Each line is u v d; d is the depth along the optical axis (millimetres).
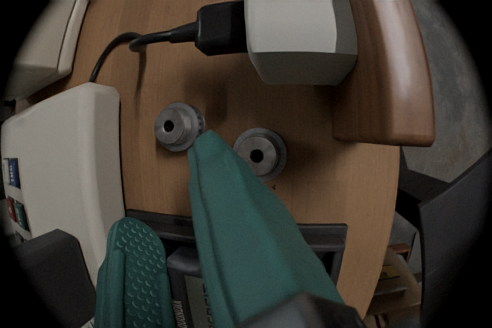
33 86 193
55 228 162
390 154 150
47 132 151
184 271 141
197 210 54
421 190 436
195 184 62
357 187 158
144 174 191
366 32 63
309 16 78
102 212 157
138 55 182
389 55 57
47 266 106
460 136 876
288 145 165
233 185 50
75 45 190
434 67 875
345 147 157
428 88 55
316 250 139
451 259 160
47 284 100
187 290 143
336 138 148
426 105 56
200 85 174
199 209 54
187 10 169
